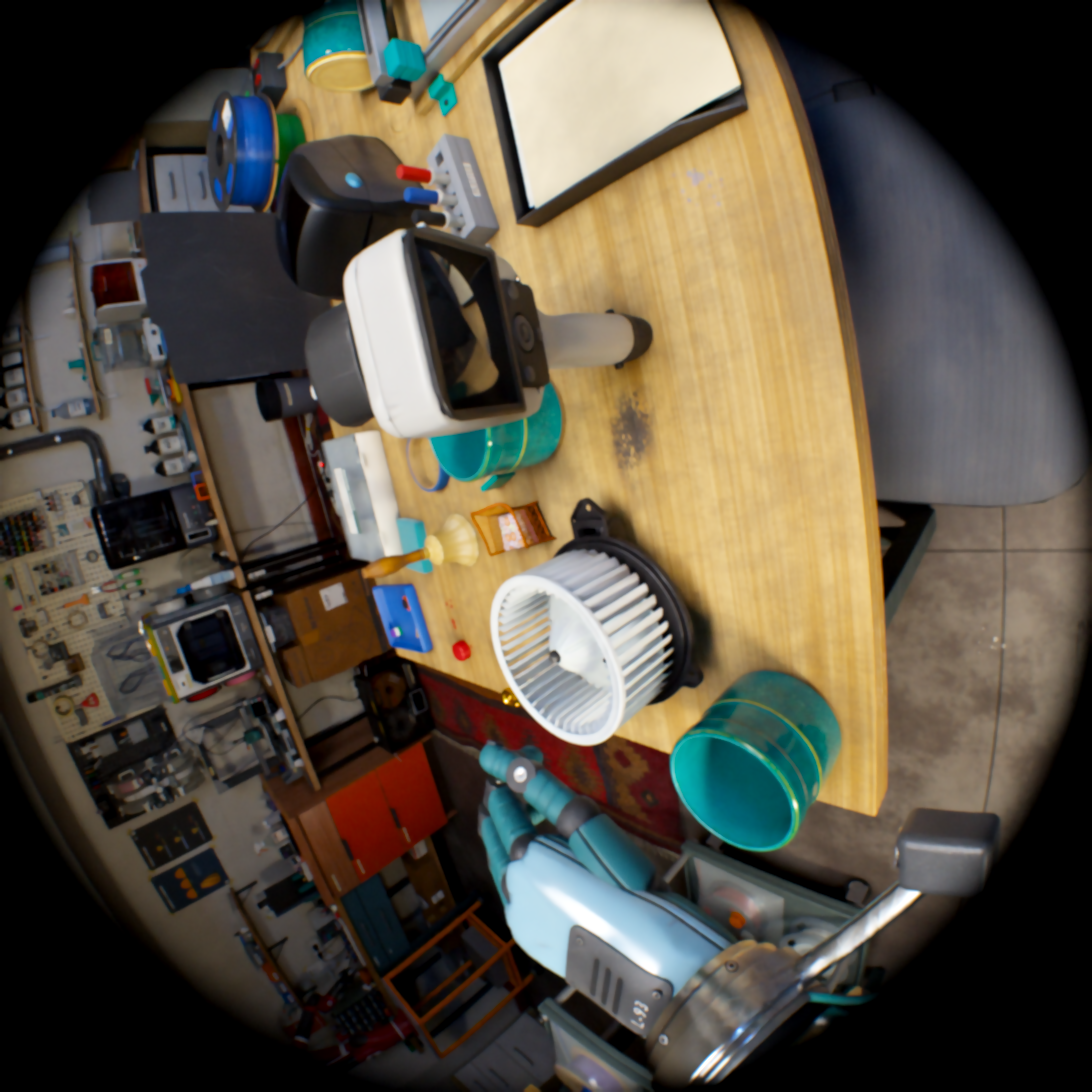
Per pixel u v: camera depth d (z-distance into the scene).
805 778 0.340
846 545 0.354
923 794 1.026
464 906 3.285
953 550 0.879
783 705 0.376
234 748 2.924
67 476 2.374
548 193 0.433
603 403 0.480
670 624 0.433
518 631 0.496
